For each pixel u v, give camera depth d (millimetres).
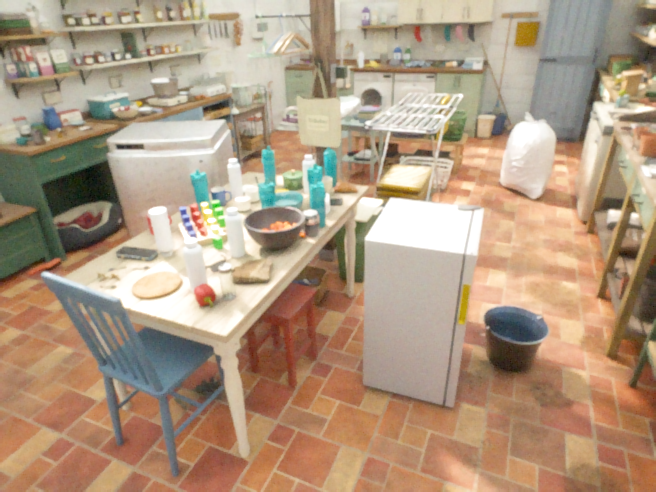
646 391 2208
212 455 1966
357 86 6760
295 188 2663
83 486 1861
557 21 5480
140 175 3077
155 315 1615
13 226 3253
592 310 2784
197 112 4592
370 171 4883
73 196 4055
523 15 5985
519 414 2107
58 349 2627
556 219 3945
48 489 1856
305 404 2199
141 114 4057
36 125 3532
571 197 4367
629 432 2006
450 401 2118
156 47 4571
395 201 2228
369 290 1990
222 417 2147
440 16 6121
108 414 2189
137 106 4338
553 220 3930
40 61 3439
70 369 2477
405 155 5417
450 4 6015
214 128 3236
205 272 1713
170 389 1728
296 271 2093
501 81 6255
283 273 1841
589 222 3648
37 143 3230
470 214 2063
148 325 1792
